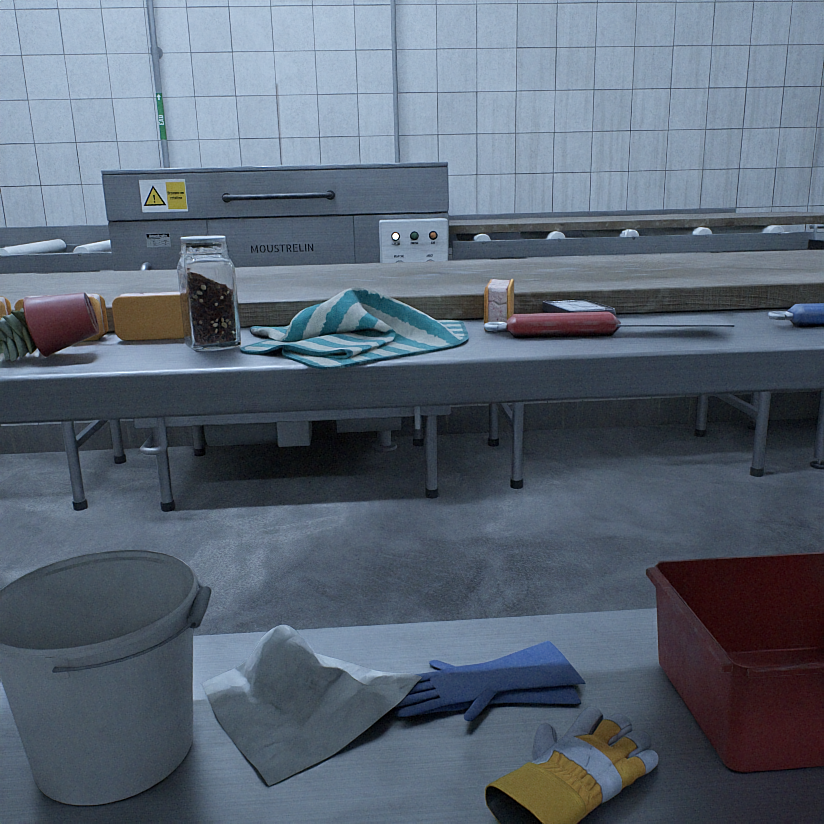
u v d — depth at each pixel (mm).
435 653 1301
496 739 1094
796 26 2946
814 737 1005
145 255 2293
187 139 2903
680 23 2914
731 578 1245
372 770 1041
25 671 918
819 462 2803
